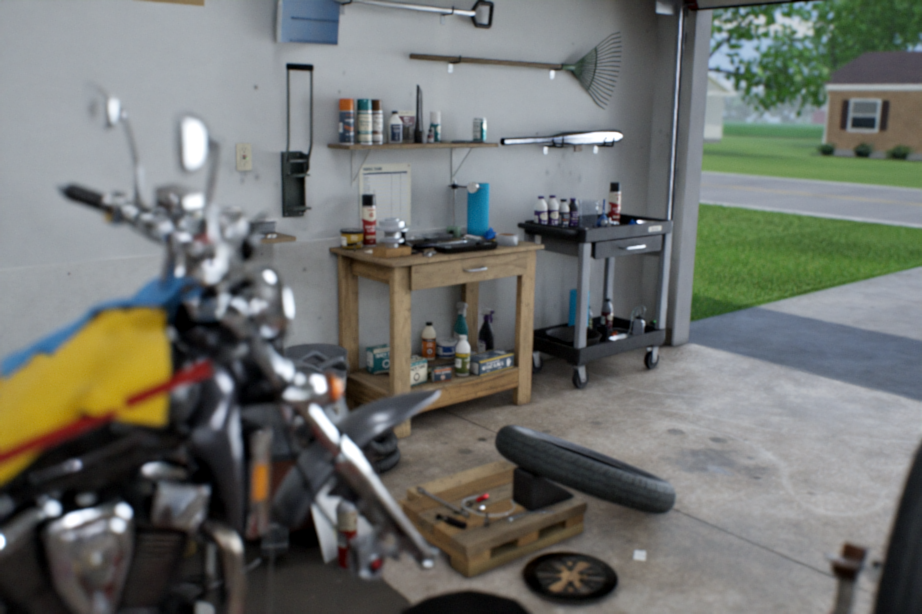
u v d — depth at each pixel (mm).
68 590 1386
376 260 3621
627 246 4482
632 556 2786
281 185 3716
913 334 5758
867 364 5026
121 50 3181
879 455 3651
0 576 1358
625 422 4014
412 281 3629
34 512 1383
